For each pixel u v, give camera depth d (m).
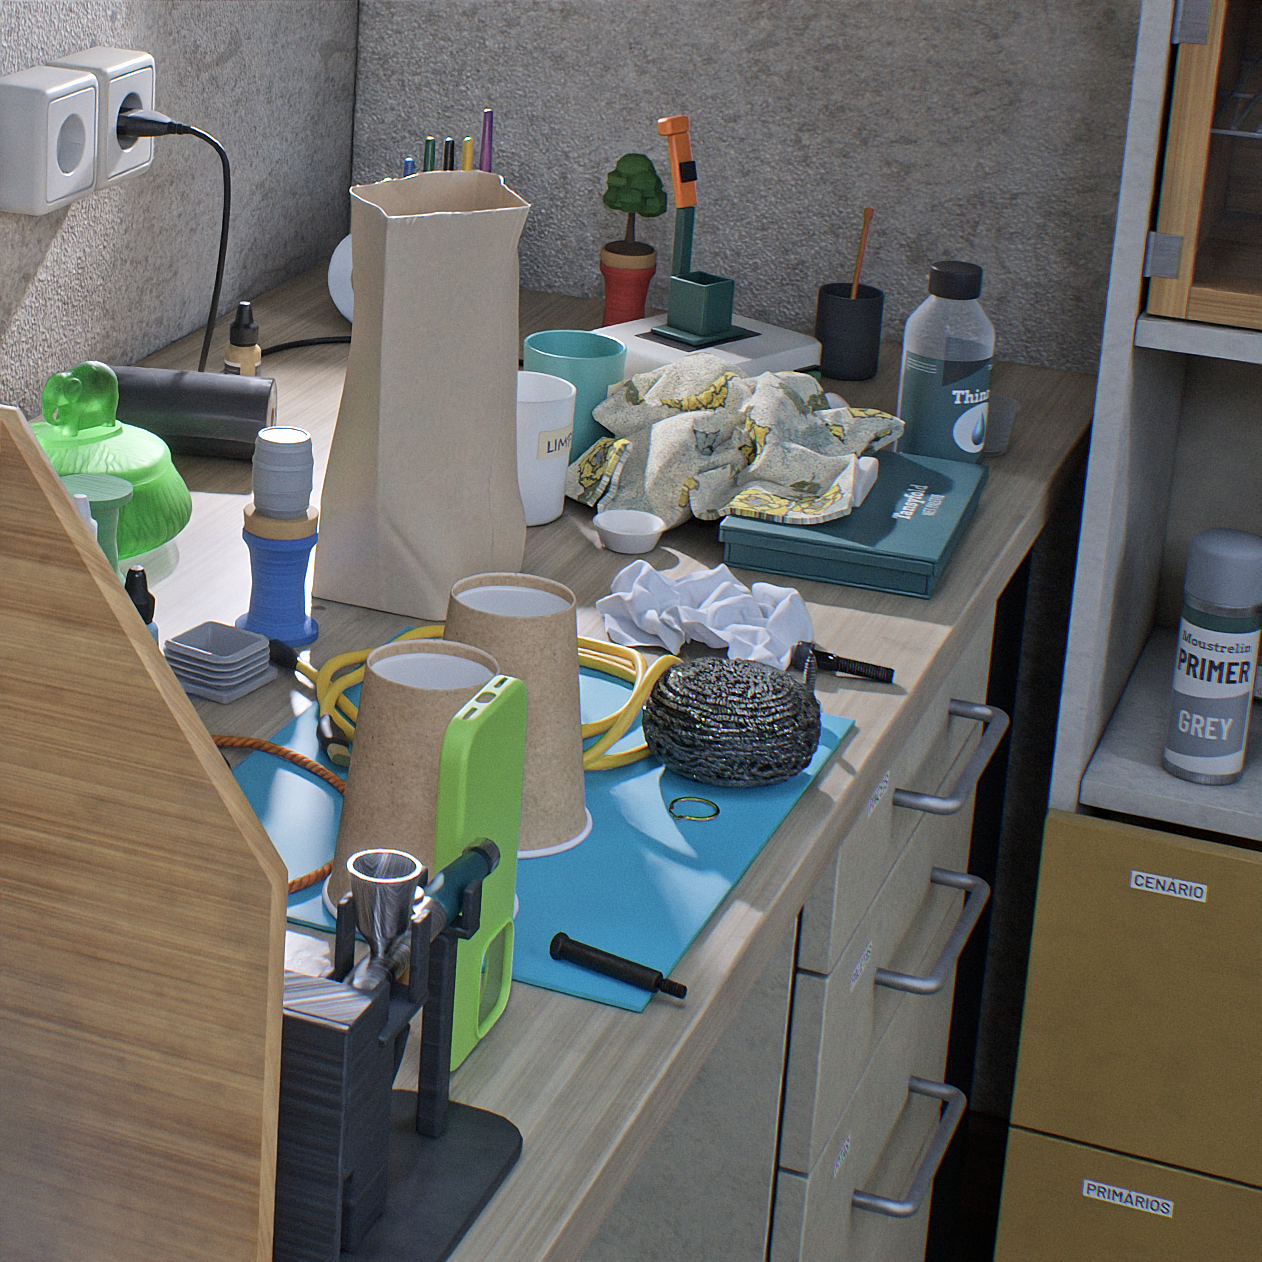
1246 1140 1.999
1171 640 2.276
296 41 2.385
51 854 0.968
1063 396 2.184
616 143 2.418
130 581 1.545
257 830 0.940
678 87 2.384
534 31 2.426
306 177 2.445
